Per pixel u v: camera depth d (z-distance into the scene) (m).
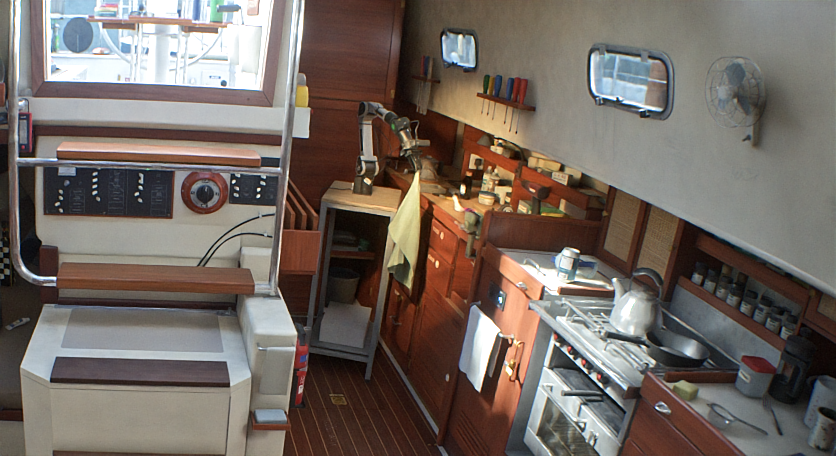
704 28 1.542
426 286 3.422
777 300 2.058
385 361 3.833
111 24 3.954
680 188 1.804
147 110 2.389
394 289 3.843
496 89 2.786
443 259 3.181
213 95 2.395
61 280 2.378
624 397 1.735
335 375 3.641
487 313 2.690
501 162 3.460
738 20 1.410
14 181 2.232
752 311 1.981
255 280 2.635
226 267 2.664
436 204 3.330
